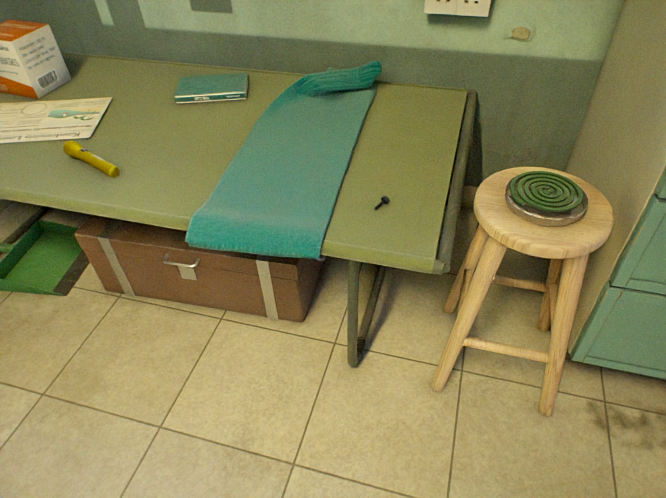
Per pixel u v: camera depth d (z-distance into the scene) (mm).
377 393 1076
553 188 816
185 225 901
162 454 994
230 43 1376
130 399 1086
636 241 768
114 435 1026
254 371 1127
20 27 1266
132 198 962
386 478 944
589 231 771
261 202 927
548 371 954
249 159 1033
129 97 1294
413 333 1190
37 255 1433
